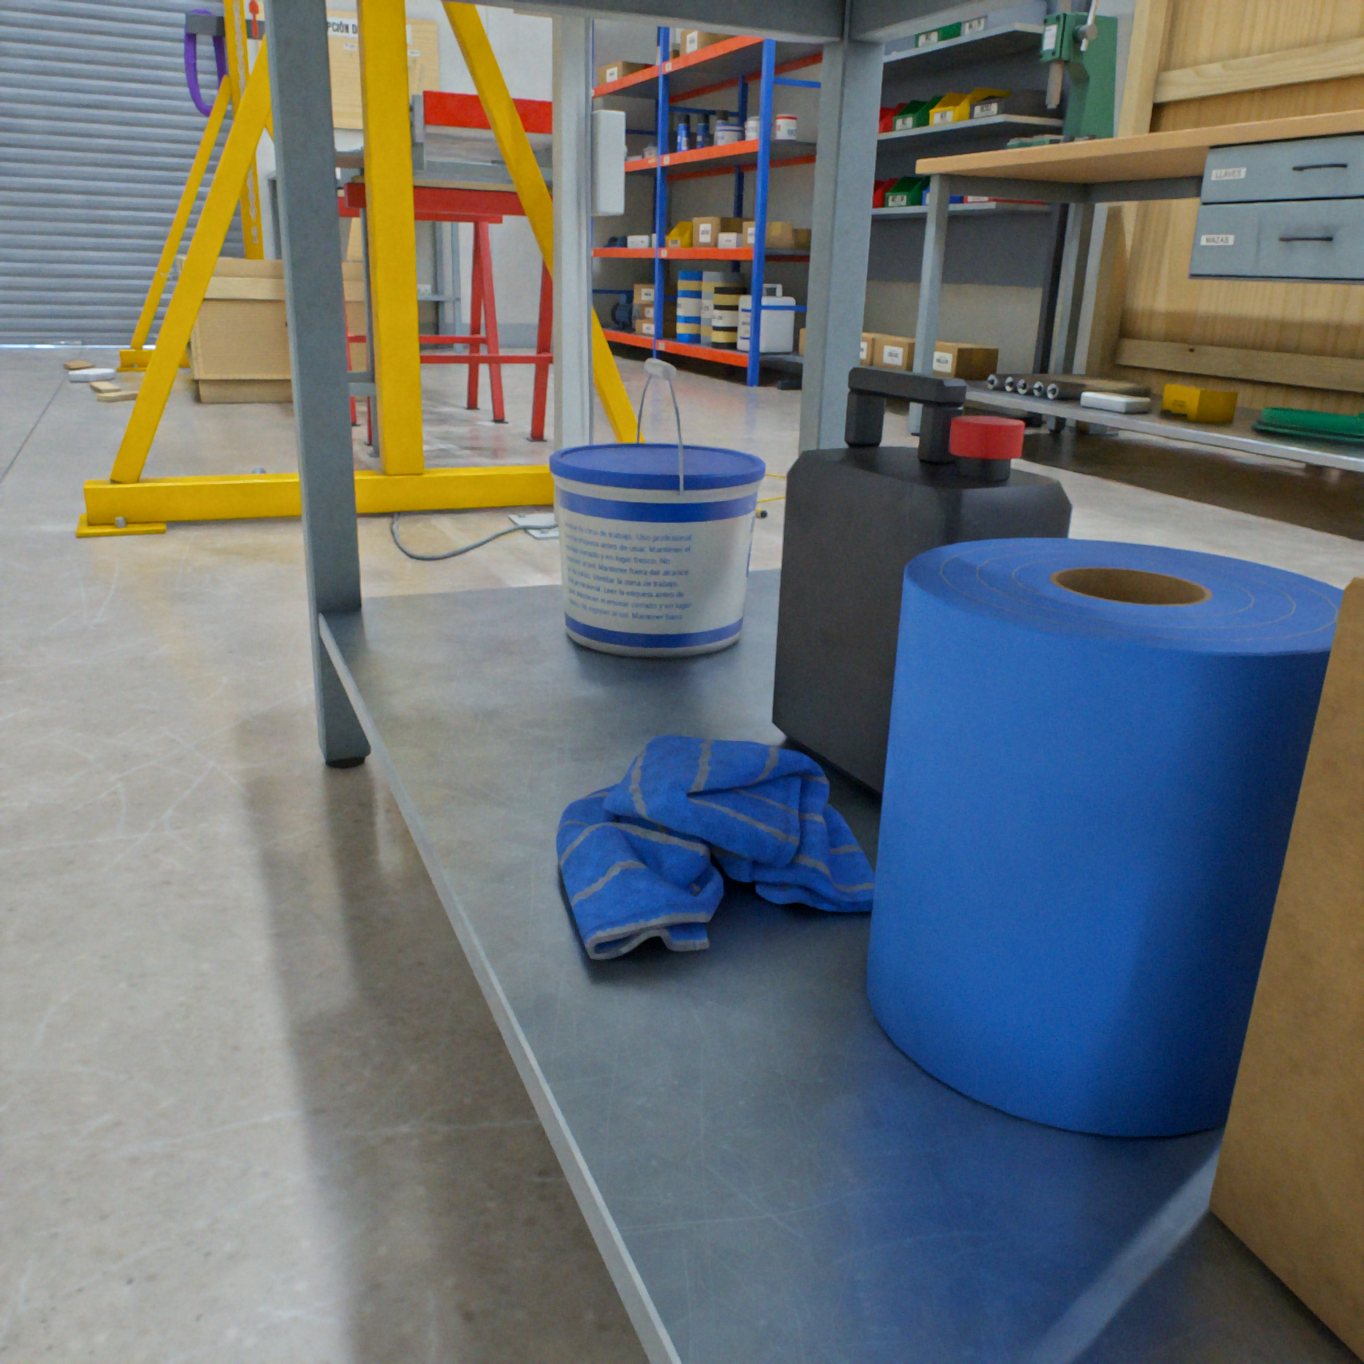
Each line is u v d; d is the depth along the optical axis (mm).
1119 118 4186
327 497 1203
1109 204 4155
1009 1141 512
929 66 4792
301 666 1624
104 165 6470
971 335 5066
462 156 3515
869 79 1285
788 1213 468
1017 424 752
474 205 3229
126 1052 833
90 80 6337
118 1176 721
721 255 5790
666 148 6346
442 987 919
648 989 610
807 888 692
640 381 5782
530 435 3739
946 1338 416
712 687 1053
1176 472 3554
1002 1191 484
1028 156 3408
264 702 1489
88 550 2204
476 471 2627
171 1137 754
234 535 2360
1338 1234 415
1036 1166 498
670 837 695
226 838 1141
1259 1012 441
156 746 1346
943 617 500
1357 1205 406
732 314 6032
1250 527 2780
